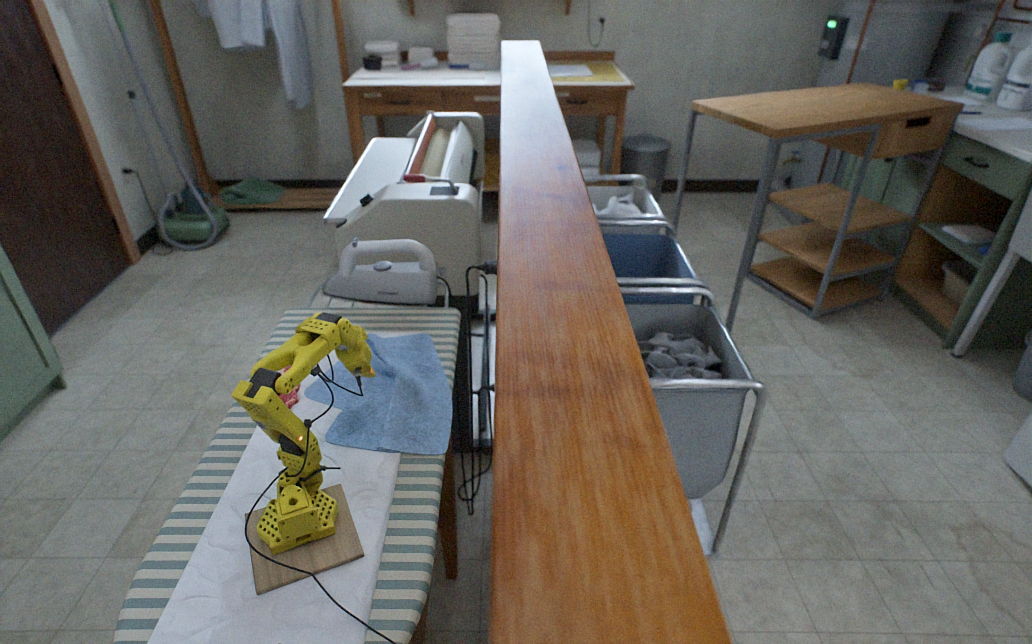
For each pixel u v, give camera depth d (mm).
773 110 2489
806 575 1793
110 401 2475
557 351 602
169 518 892
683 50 3896
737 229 3876
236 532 865
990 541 1893
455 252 1705
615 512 436
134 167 3523
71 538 1917
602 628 363
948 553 1856
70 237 3006
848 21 3389
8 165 2637
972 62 3323
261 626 748
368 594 783
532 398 542
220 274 3391
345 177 4386
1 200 2601
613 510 437
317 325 836
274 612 763
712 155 4272
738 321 2962
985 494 2050
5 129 2623
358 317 1352
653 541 415
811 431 2309
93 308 3091
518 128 1283
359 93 3372
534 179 1018
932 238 2976
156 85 3744
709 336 1734
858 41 3294
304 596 781
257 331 2904
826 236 3183
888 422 2349
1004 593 1747
